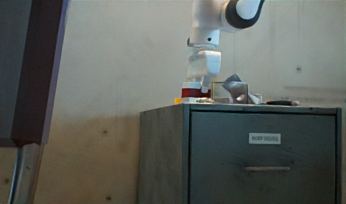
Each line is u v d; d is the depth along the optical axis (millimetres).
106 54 2540
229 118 1955
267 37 2677
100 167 2512
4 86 669
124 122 2540
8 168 2443
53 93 615
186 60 2603
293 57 2696
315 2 2728
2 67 698
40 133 604
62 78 2501
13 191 599
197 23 2182
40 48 608
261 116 1976
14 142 602
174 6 2605
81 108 2510
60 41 619
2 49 716
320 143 2010
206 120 1941
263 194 1964
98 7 2543
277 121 1985
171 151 2046
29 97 602
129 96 2550
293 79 2691
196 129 1933
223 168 1943
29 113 601
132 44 2563
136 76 2559
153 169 2280
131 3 2571
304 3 2718
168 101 2580
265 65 2669
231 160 1950
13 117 603
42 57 608
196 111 2023
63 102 2497
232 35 2648
